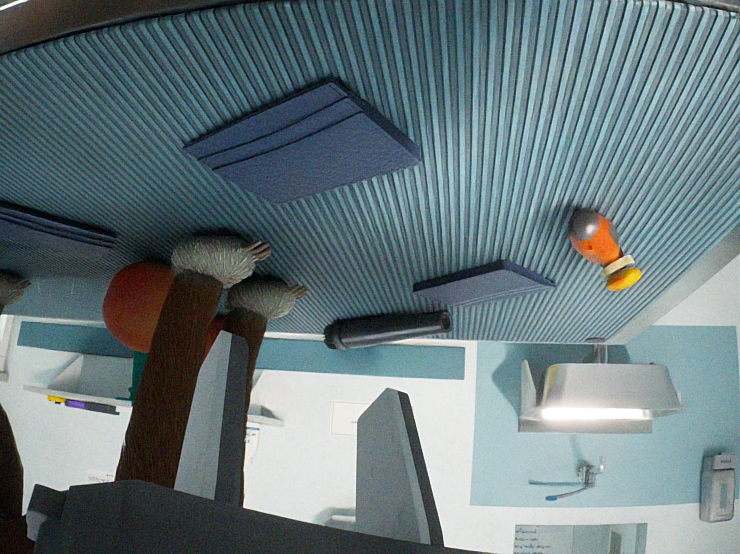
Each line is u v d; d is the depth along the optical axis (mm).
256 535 94
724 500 1540
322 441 1938
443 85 219
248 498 1910
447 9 177
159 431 345
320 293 526
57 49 202
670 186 274
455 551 114
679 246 348
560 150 256
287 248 417
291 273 474
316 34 195
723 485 1558
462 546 1744
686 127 221
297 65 213
